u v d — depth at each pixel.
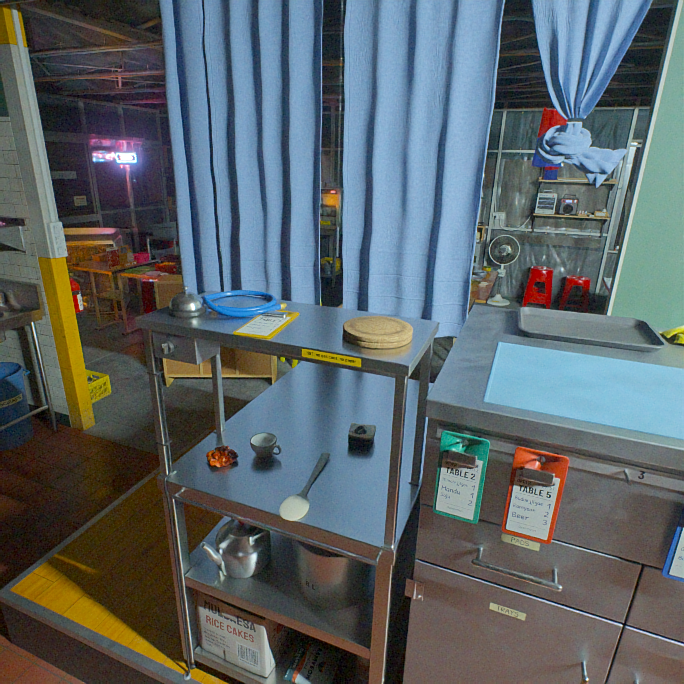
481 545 0.955
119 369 4.286
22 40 2.546
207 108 2.134
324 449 1.398
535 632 0.972
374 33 1.785
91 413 3.344
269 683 1.391
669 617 0.853
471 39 1.684
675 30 1.509
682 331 1.194
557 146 1.621
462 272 1.938
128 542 2.014
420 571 1.035
